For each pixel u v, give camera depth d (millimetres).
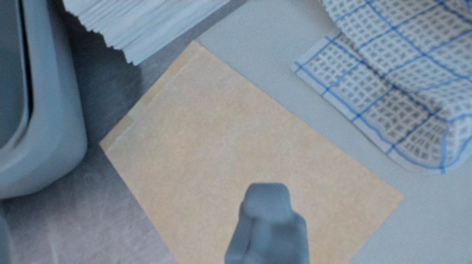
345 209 252
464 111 219
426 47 270
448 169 235
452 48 261
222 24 380
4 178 285
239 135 308
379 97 274
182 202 306
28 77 316
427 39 273
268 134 298
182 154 325
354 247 241
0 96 436
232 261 95
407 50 276
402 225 237
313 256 249
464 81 240
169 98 362
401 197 241
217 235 282
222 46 367
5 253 131
